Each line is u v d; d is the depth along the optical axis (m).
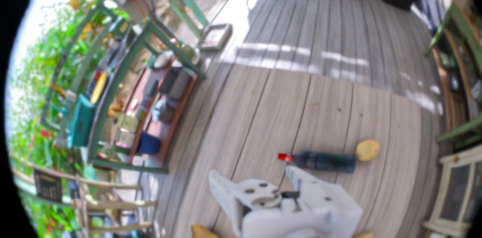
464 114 0.366
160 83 1.096
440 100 0.697
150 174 1.392
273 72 0.402
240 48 1.583
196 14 1.732
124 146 1.016
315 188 0.075
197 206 0.335
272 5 1.726
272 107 0.369
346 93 0.323
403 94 0.897
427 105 0.765
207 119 1.389
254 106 0.384
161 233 1.107
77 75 0.629
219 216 0.311
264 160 0.331
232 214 0.086
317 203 0.061
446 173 0.404
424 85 0.819
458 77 0.476
